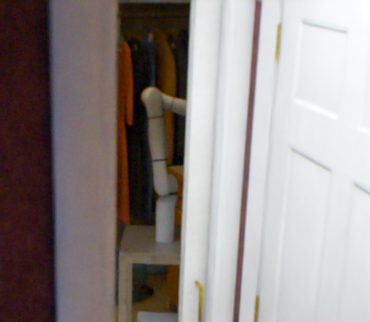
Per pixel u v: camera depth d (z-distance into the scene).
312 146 2.203
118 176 5.146
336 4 2.025
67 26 1.073
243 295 2.720
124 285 4.215
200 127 2.602
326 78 2.102
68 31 1.076
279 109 2.394
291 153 2.351
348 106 2.000
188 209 2.693
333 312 2.155
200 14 2.469
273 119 2.443
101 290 1.236
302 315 2.345
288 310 2.438
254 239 2.612
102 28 1.095
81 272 1.208
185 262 2.762
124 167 5.036
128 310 4.689
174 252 4.159
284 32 2.325
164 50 4.882
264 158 2.496
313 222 2.232
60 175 1.144
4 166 1.124
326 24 2.081
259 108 2.480
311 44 2.171
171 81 4.850
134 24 4.892
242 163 2.638
